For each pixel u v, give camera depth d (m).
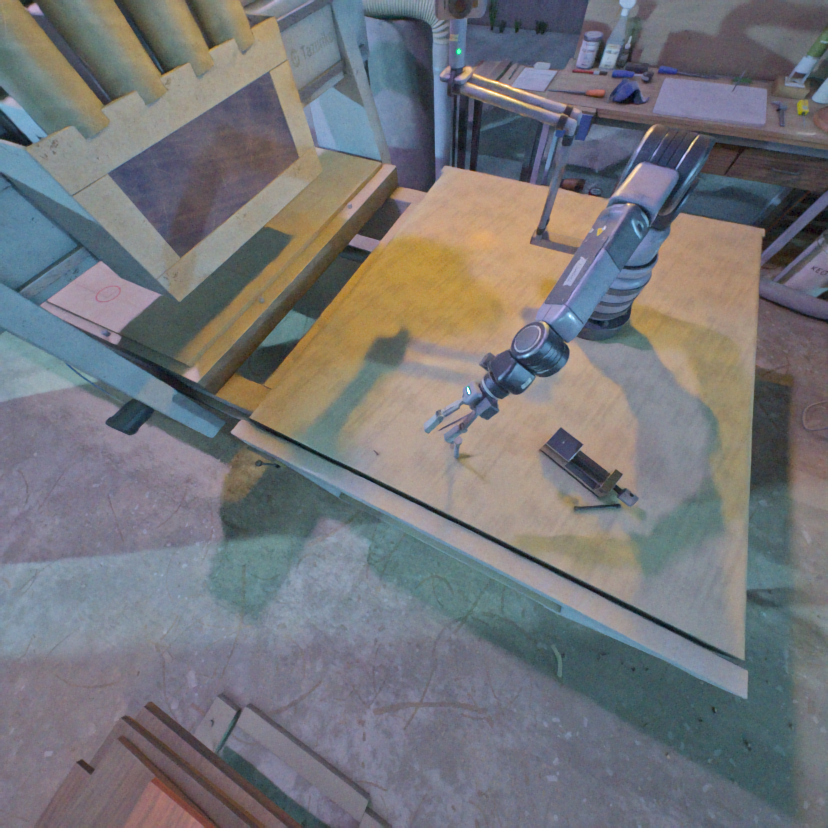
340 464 0.856
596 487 0.718
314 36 1.119
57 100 0.517
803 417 1.746
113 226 0.636
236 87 0.740
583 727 1.228
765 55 1.657
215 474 1.743
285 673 1.337
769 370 1.895
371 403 0.876
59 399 2.008
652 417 0.823
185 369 0.975
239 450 1.801
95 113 0.557
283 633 1.400
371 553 1.528
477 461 0.788
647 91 1.721
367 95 1.342
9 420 1.954
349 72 1.269
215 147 0.748
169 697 1.320
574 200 1.251
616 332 0.929
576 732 1.222
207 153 0.737
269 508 1.646
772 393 1.827
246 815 0.834
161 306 1.075
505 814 1.136
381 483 0.810
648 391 0.857
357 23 1.255
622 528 0.706
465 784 1.172
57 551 1.598
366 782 1.185
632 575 0.664
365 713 1.270
